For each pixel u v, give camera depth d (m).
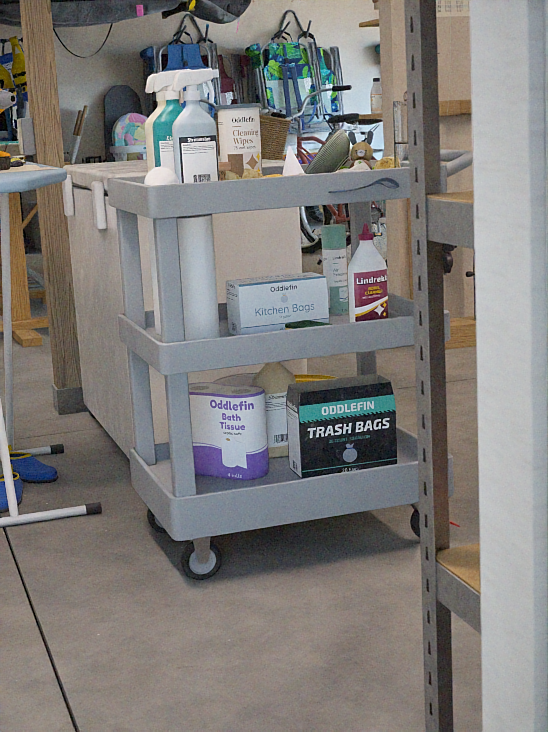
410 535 2.843
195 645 2.319
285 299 2.716
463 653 2.223
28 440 3.874
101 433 3.911
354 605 2.464
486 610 0.883
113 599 2.561
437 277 1.308
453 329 4.912
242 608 2.480
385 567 2.656
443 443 1.348
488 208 0.810
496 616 0.869
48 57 3.957
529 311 0.751
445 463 1.354
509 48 0.735
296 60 10.185
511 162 0.750
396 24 4.763
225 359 2.509
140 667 2.238
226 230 3.293
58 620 2.468
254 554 2.777
